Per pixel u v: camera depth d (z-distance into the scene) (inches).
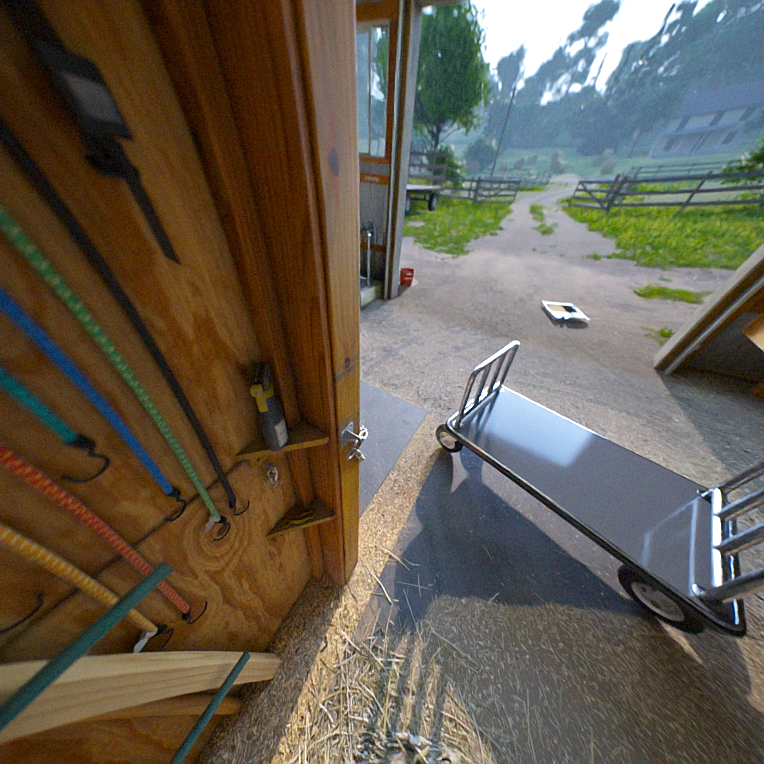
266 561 33.24
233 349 19.20
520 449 58.80
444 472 65.61
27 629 16.55
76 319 12.93
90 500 15.96
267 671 37.64
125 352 14.54
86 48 11.55
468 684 41.04
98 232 12.62
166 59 12.79
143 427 16.45
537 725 39.67
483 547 53.59
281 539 34.39
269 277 17.95
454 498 60.64
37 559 14.99
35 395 12.93
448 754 36.80
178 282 15.27
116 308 13.73
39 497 14.40
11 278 11.51
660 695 43.54
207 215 15.43
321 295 17.18
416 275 198.78
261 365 19.92
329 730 37.71
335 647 42.35
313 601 45.71
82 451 14.81
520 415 67.41
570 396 93.90
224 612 29.93
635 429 83.62
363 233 153.60
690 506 52.76
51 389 13.18
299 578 43.46
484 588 48.82
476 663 42.34
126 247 13.35
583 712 41.07
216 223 15.88
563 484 53.07
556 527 58.14
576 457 58.52
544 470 55.12
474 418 65.26
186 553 22.64
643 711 42.21
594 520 48.34
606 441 62.97
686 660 46.61
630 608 49.87
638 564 44.17
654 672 44.98
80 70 10.32
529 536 56.11
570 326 140.62
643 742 40.49
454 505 59.39
